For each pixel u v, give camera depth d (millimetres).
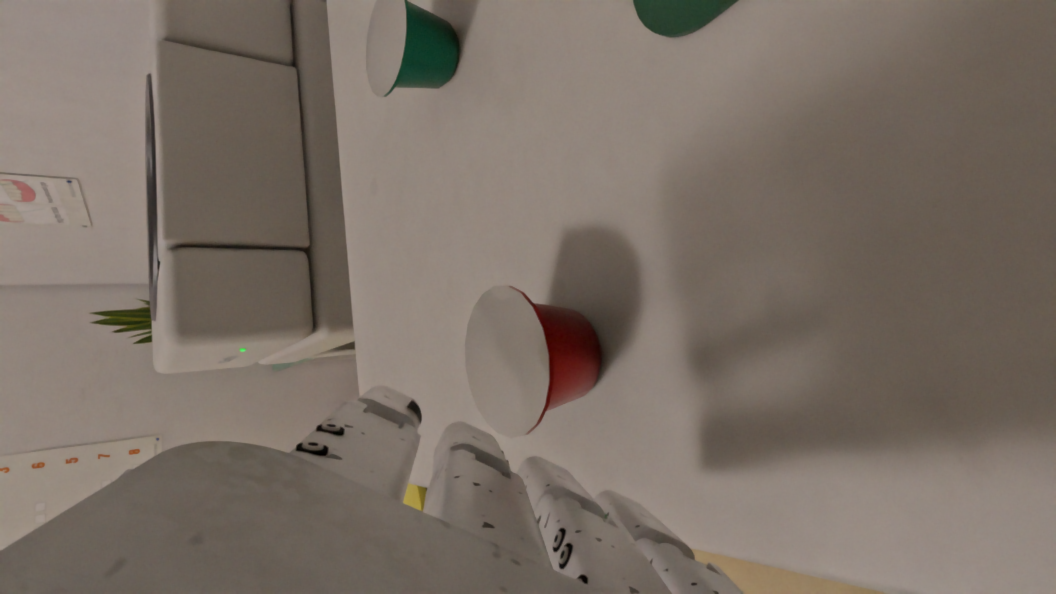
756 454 128
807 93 117
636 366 158
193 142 440
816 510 117
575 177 178
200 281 424
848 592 963
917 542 102
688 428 144
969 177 95
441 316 258
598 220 170
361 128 341
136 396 1709
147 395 1725
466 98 235
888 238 105
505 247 213
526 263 201
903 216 103
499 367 163
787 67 120
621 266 162
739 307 131
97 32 612
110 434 1655
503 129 212
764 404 126
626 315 161
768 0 124
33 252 1328
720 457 136
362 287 345
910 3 101
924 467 101
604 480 170
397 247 299
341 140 373
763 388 127
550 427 192
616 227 164
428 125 265
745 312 130
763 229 126
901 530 104
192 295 420
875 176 107
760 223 126
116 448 1655
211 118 451
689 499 144
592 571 70
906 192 103
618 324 164
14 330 1578
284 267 462
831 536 115
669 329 148
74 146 853
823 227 115
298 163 485
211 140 448
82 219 1150
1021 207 89
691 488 144
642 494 158
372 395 107
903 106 103
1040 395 88
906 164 102
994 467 93
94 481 1612
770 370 125
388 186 307
